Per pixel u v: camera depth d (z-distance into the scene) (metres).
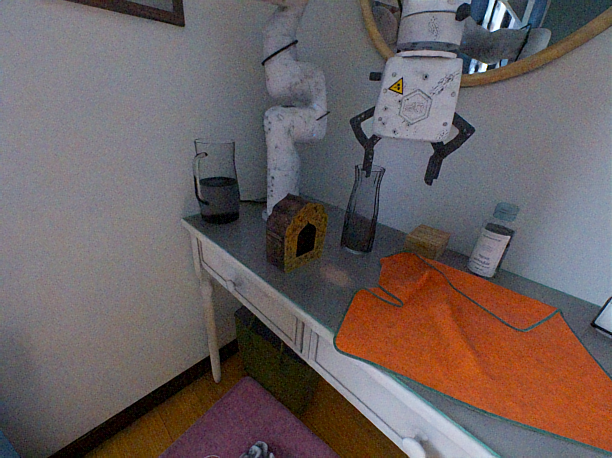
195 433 0.527
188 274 0.910
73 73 0.546
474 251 0.574
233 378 1.115
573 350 0.412
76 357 0.744
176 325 0.948
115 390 0.866
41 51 0.506
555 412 0.325
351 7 0.723
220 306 1.069
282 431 0.539
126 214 0.708
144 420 0.955
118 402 0.889
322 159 0.939
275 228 0.530
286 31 0.624
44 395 0.719
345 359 0.447
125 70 0.603
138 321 0.839
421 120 0.349
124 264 0.749
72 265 0.661
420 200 0.733
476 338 0.423
